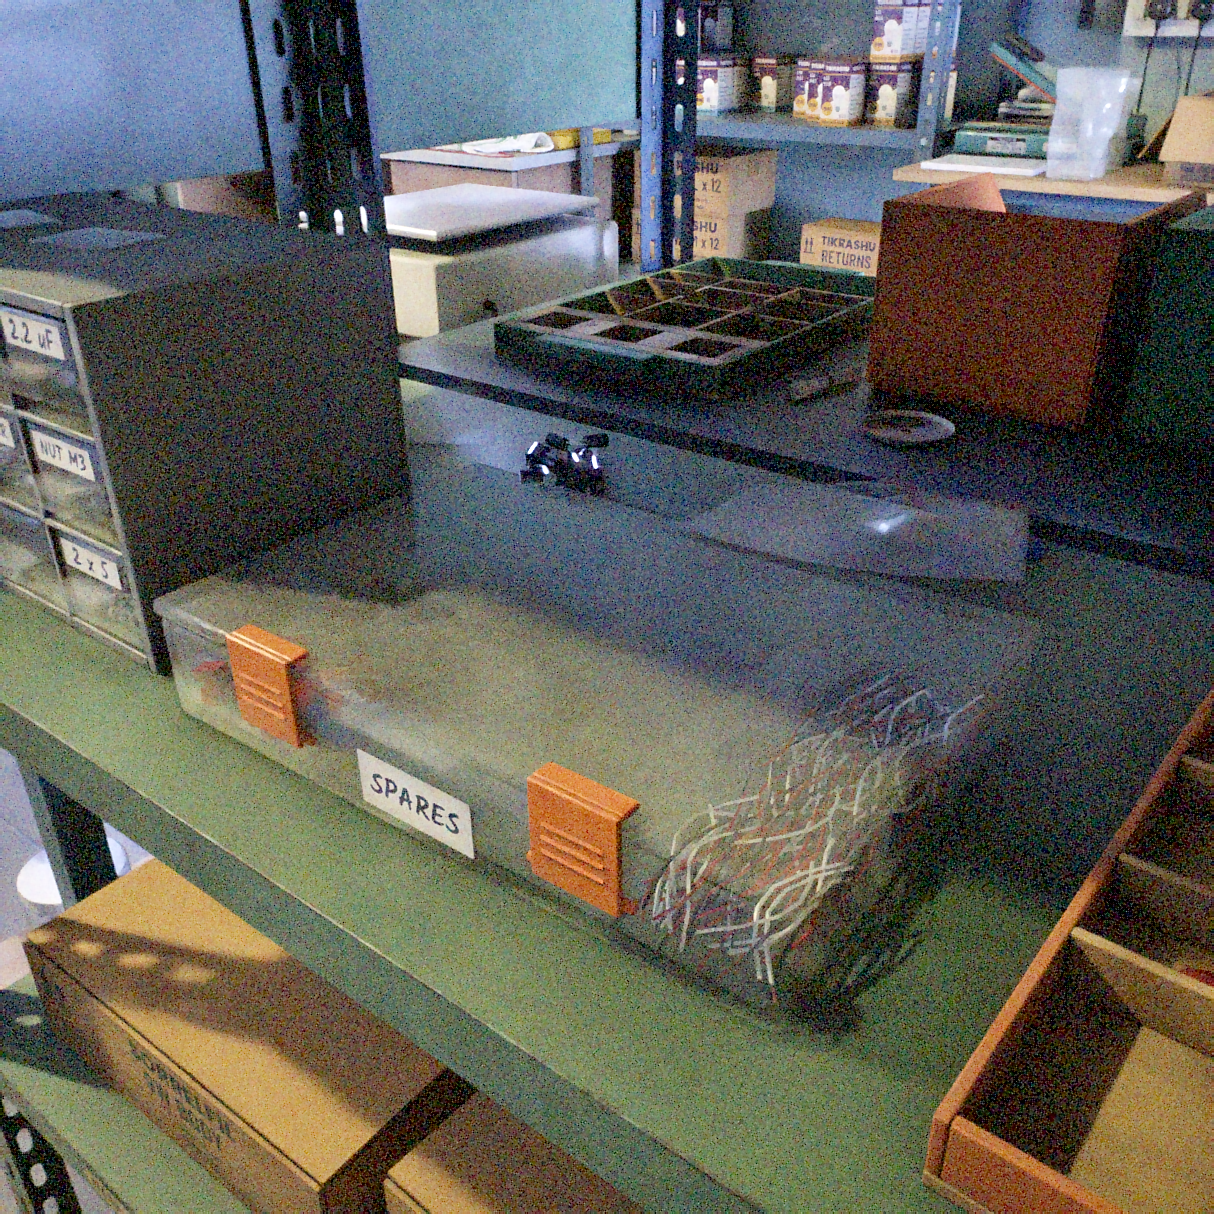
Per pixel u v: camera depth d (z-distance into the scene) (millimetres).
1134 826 337
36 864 1199
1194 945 320
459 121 898
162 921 728
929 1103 281
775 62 2590
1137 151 2053
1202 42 2216
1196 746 390
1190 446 672
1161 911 322
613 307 959
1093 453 674
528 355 858
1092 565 543
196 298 430
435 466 669
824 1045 297
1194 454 670
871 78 2334
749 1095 284
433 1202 518
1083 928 314
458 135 901
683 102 1068
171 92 710
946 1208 257
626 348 800
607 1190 522
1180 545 561
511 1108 314
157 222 540
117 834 1681
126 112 691
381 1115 599
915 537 573
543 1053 296
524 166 2619
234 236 506
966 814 380
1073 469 652
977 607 507
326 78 759
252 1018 657
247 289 446
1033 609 505
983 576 534
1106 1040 291
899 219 725
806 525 588
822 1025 303
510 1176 529
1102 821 376
